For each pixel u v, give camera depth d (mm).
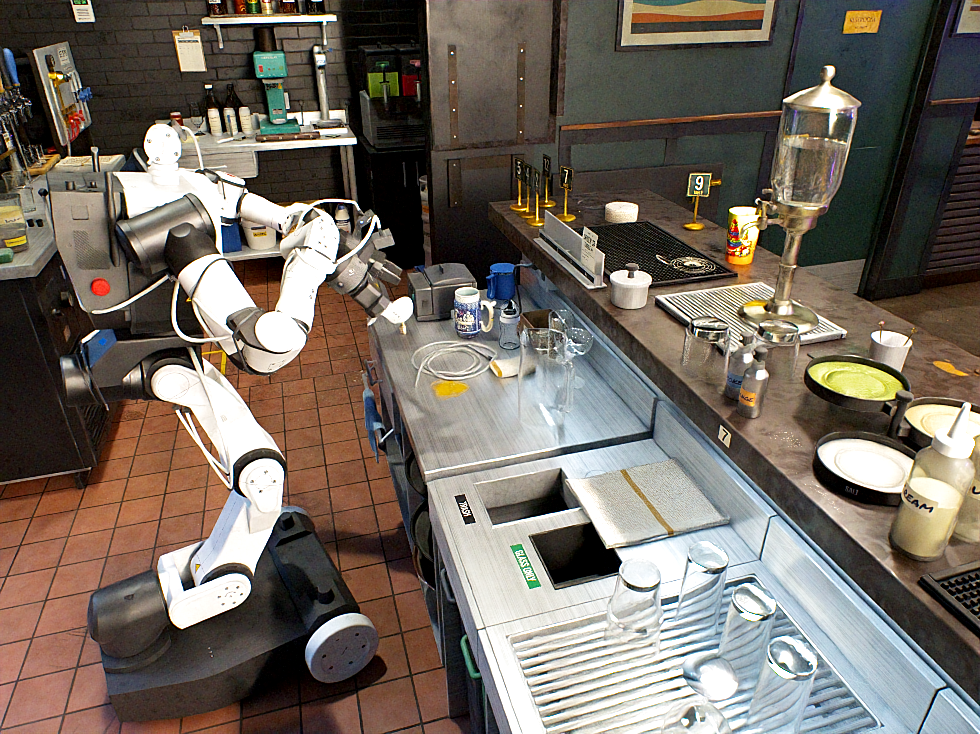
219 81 4424
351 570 2286
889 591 821
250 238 4447
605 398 1733
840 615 1055
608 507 1356
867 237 4054
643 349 1344
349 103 4432
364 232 5132
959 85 3643
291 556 2078
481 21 2789
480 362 1893
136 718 1754
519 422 1643
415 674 1935
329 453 2867
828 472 955
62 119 3672
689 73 3193
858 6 3372
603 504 1364
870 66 3542
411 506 2023
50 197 1267
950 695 889
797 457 1018
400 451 2359
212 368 1719
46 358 2405
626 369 1680
